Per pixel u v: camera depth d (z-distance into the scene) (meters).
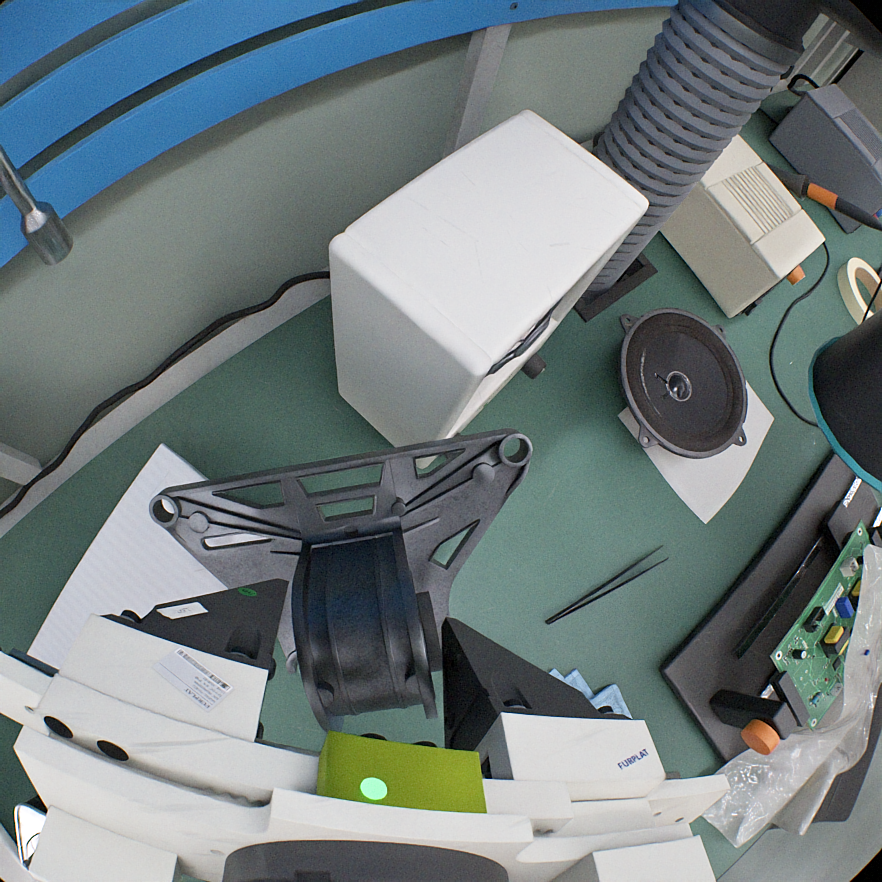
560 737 0.112
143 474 0.335
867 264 0.545
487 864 0.073
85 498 0.380
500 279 0.231
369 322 0.260
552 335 0.464
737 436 0.413
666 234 0.500
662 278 0.498
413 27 0.238
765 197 0.436
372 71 0.324
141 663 0.094
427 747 0.088
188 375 0.446
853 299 0.525
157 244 0.345
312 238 0.484
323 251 0.518
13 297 0.272
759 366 0.491
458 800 0.079
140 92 0.220
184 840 0.072
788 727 0.295
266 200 0.390
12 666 0.084
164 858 0.073
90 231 0.284
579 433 0.445
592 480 0.436
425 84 0.371
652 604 0.417
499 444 0.202
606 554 0.423
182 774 0.077
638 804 0.104
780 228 0.419
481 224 0.237
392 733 0.370
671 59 0.240
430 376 0.256
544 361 0.416
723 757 0.373
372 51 0.241
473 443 0.201
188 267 0.395
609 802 0.104
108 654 0.092
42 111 0.143
